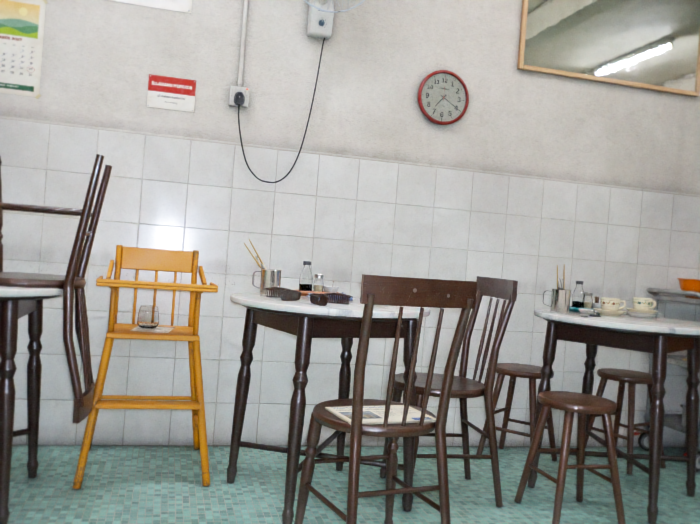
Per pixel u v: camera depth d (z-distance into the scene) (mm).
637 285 3806
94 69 3080
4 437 2153
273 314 2564
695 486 3016
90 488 2579
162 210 3162
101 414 3116
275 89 3285
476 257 3560
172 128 3170
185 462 2968
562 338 2945
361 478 2932
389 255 3442
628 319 2921
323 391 3373
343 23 3360
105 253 3104
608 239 3753
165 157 3160
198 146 3195
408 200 3460
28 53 3009
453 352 2065
